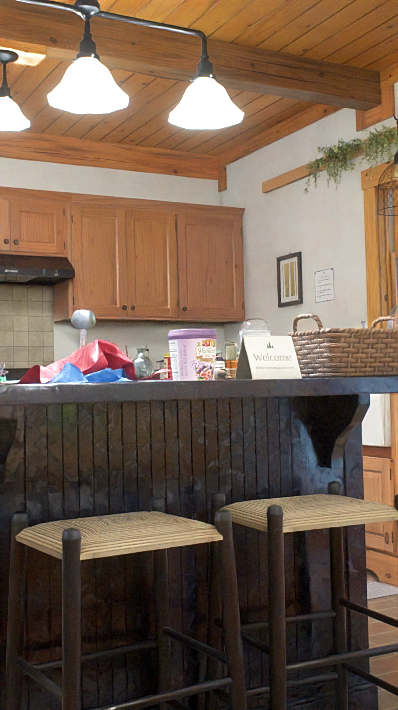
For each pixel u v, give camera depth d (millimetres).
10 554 1751
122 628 1950
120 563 1955
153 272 5725
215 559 1984
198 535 1660
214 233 5965
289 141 5572
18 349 5594
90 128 5650
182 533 1649
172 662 2005
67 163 5819
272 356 1910
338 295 5105
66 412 1912
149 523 1680
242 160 6111
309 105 5288
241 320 6056
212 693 1980
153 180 6137
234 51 4281
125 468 1973
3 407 1693
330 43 4327
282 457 2180
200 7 3878
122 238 5628
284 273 5607
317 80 4520
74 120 5473
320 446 2246
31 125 5555
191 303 5853
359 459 2296
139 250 5685
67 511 1901
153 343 6072
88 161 5892
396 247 4789
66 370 1730
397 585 3731
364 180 4849
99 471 1942
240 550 2108
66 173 5823
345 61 4575
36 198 5375
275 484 2166
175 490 2031
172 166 6204
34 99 5057
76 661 1492
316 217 5305
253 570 2123
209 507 2072
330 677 2128
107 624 1933
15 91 4914
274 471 2167
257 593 2125
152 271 5722
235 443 2116
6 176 5623
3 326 5554
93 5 2245
